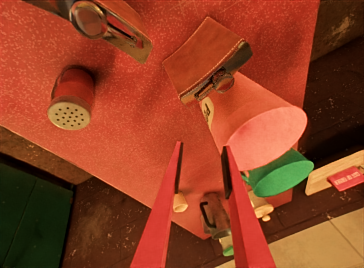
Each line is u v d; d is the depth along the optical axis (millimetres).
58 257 1366
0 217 1176
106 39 158
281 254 936
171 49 292
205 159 528
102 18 135
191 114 396
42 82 275
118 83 305
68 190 1697
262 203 928
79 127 232
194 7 263
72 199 1684
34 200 1393
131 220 1364
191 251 1091
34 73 265
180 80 239
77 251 1391
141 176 496
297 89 436
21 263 1167
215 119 267
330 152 1125
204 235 1022
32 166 1527
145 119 370
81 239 1438
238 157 309
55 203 1527
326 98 1347
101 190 1660
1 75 257
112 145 392
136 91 323
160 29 269
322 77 1468
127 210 1428
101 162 418
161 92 338
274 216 1036
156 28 267
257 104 226
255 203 901
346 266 842
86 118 226
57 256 1362
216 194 691
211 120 280
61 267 1367
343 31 1493
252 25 304
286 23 319
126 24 154
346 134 1154
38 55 252
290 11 308
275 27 318
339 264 852
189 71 239
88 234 1440
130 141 399
